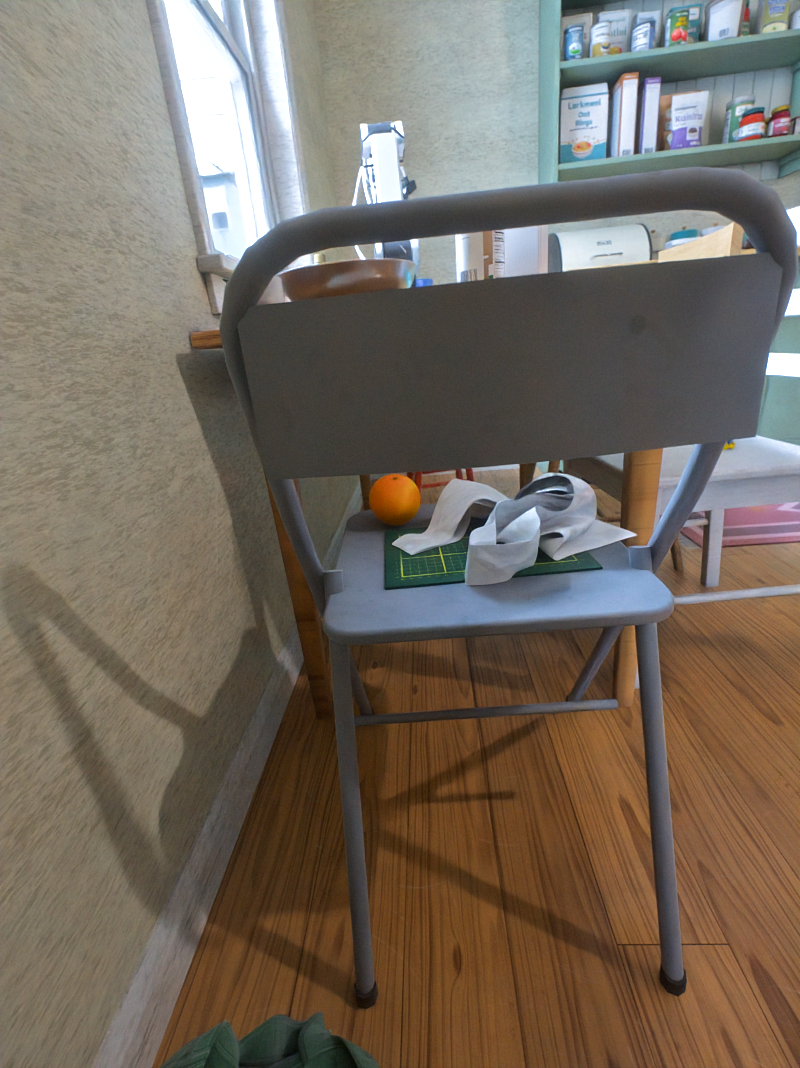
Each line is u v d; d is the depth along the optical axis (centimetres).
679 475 85.0
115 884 51.7
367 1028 54.7
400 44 211.4
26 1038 40.2
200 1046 36.8
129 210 62.9
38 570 44.6
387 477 71.1
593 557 57.0
